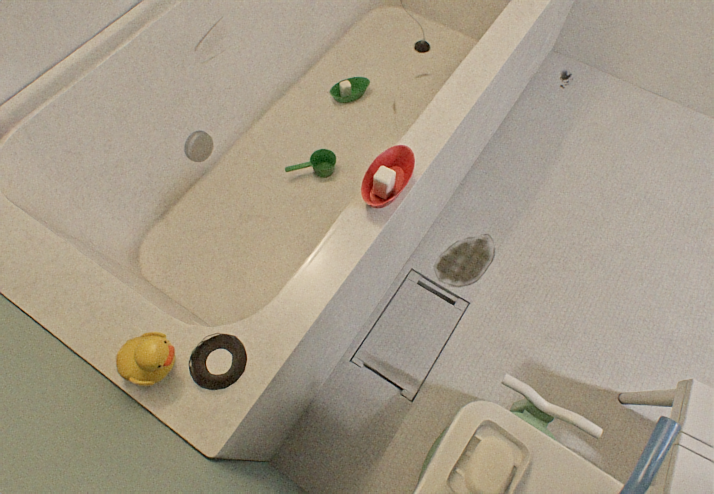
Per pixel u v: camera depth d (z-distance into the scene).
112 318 0.662
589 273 1.199
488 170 1.339
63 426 0.342
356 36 1.522
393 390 1.061
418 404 1.048
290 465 0.989
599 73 1.519
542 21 1.080
